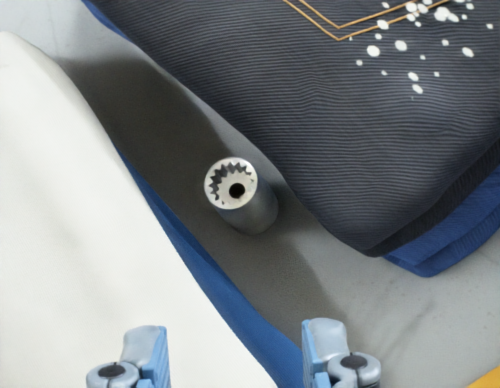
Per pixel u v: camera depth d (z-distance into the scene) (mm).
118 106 508
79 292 415
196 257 444
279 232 461
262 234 463
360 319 438
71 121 445
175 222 466
